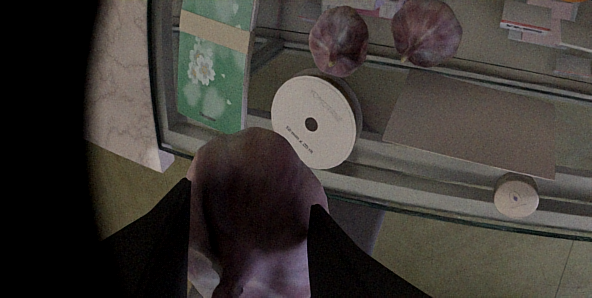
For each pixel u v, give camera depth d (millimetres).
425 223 1531
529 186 414
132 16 288
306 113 354
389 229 1525
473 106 367
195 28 307
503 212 423
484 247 1604
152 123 345
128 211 1326
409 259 1592
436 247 1580
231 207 85
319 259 88
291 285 97
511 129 362
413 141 316
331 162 377
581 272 1711
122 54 301
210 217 81
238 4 310
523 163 339
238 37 322
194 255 78
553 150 361
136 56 309
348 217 978
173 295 52
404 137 316
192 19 302
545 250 1642
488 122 359
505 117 370
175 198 63
